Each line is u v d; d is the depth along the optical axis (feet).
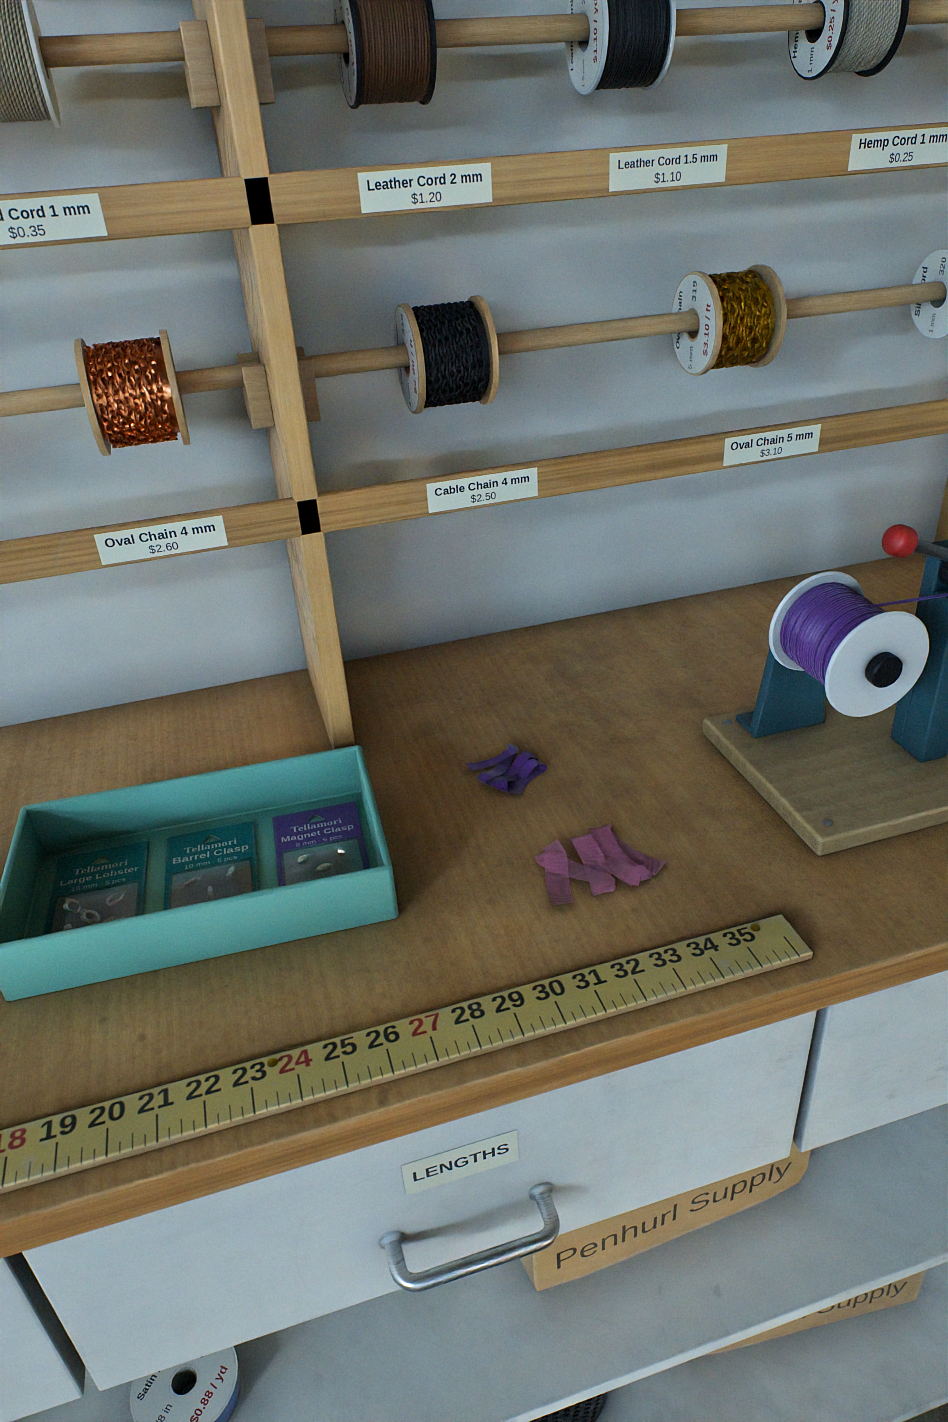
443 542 3.011
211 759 2.673
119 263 2.386
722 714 2.628
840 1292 2.932
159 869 2.266
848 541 3.473
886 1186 3.206
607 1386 2.772
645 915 2.067
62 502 2.624
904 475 3.401
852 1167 3.270
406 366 2.405
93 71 2.186
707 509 3.233
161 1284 1.767
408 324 2.299
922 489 3.455
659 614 3.275
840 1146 3.337
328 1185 1.767
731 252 2.823
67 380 2.480
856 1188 3.206
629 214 2.685
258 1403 2.765
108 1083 1.777
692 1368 3.664
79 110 2.213
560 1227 2.071
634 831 2.307
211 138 2.314
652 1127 1.985
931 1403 3.524
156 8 2.163
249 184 1.880
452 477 2.299
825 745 2.475
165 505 2.708
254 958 2.024
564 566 3.181
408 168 1.947
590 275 2.737
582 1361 2.810
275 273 1.970
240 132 1.833
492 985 1.925
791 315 2.624
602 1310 2.926
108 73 2.196
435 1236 1.950
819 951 1.953
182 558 2.796
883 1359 3.653
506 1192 1.946
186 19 2.189
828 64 2.280
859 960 1.927
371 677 3.016
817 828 2.198
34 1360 1.769
